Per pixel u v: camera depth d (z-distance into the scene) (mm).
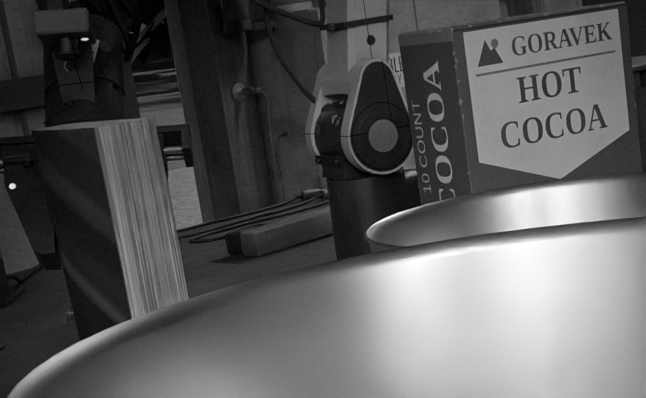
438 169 937
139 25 1040
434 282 431
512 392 441
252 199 4532
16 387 316
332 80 1175
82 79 990
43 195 983
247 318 405
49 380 333
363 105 1134
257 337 408
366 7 1142
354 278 423
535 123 935
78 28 946
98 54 1014
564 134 950
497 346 438
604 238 425
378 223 714
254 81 4527
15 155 986
